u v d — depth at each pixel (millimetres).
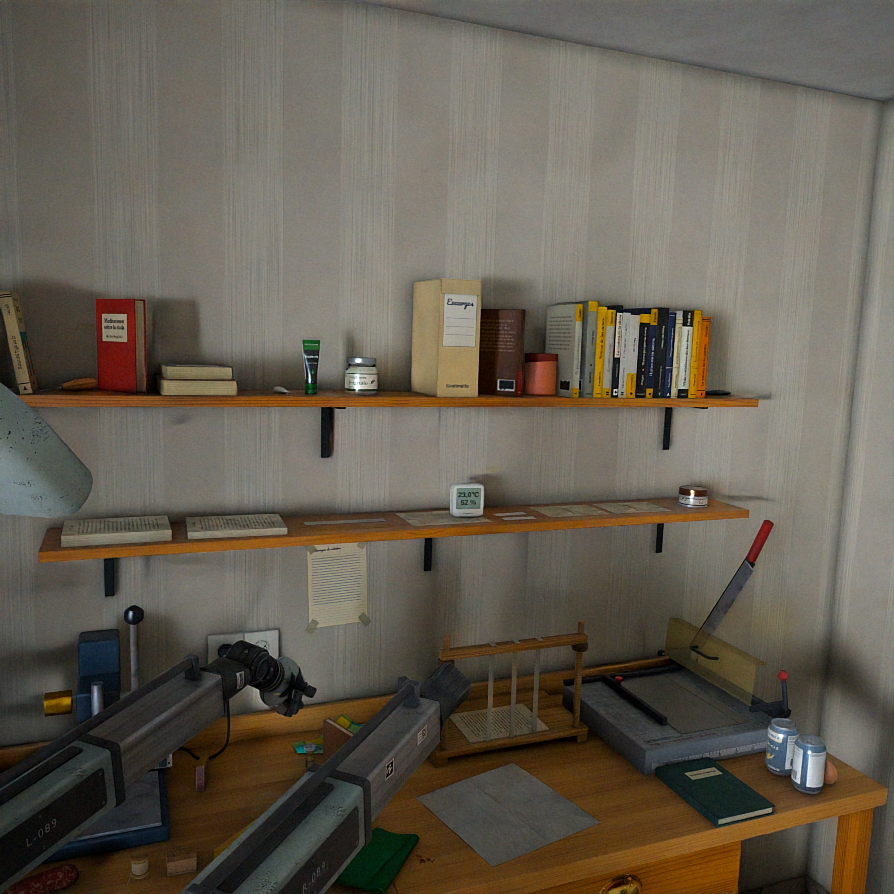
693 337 2067
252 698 1972
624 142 2140
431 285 1842
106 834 1518
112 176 1705
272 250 1846
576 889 1618
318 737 1973
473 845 1569
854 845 1872
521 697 2157
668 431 2295
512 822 1651
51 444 654
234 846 898
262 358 1870
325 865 932
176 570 1864
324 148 1858
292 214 1851
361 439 1984
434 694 1245
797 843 2743
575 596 2278
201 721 1236
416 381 1950
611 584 2317
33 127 1641
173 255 1770
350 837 980
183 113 1739
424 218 1967
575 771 1858
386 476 2021
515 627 2219
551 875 1516
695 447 2361
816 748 1778
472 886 1456
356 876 1440
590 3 1810
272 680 1421
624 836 1618
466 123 1974
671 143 2193
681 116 2193
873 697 2513
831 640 2660
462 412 2074
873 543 2502
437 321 1811
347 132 1872
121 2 1668
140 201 1732
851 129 2413
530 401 1903
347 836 973
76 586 1789
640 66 2127
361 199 1905
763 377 2418
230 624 1927
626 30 1957
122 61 1683
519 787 1781
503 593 2191
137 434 1793
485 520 1951
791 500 2525
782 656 2601
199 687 1235
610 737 1976
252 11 1762
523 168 2045
